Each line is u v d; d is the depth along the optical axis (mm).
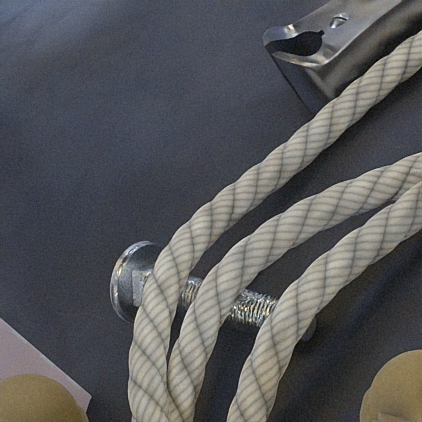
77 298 339
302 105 339
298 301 253
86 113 419
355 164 304
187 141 363
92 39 462
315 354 265
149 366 260
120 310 297
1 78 492
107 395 299
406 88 314
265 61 369
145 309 272
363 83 311
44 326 339
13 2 552
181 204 341
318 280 255
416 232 264
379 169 278
